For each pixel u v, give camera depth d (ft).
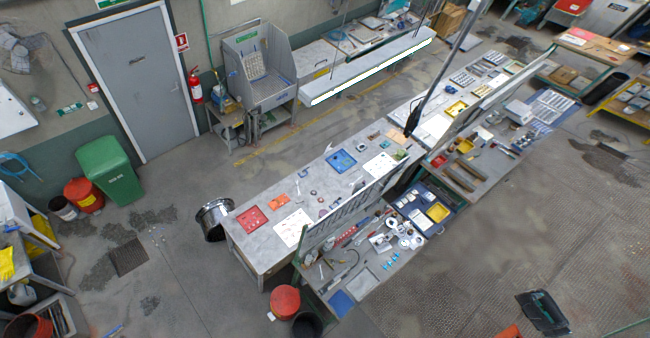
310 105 5.929
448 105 12.949
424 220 10.070
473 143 11.787
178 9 10.374
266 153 14.947
